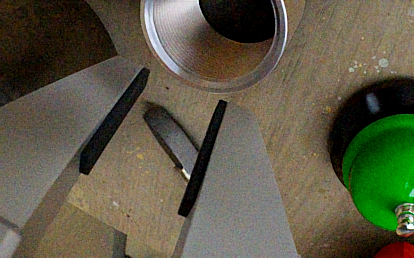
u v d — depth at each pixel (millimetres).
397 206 131
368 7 141
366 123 155
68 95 69
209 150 73
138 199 269
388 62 150
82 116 66
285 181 208
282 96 180
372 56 152
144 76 84
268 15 161
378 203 137
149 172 248
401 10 136
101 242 1523
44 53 157
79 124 64
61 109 65
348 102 168
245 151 75
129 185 264
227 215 60
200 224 57
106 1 188
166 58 137
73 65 171
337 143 170
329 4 147
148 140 231
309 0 150
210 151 73
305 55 164
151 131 211
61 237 1089
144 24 131
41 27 160
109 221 303
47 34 161
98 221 1380
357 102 158
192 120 209
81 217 1194
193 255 52
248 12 163
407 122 137
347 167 159
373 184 137
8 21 148
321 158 190
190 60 145
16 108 61
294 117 184
